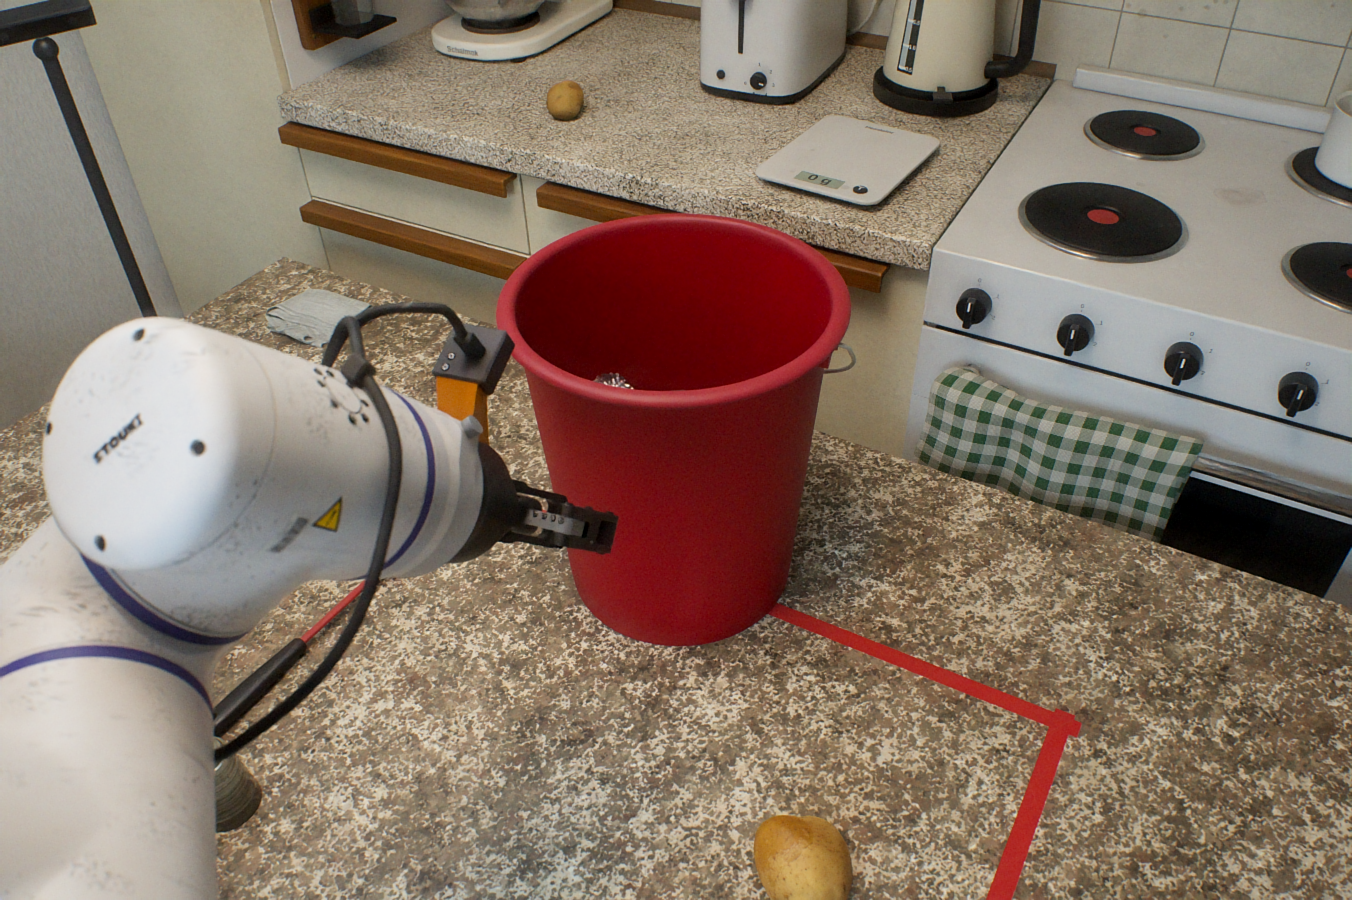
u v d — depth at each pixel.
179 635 0.439
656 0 1.822
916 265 1.202
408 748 0.925
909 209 1.242
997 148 1.370
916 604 1.040
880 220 1.222
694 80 1.576
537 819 0.869
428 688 0.975
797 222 1.248
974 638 1.005
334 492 0.430
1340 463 1.069
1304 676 0.958
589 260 0.976
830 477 1.188
